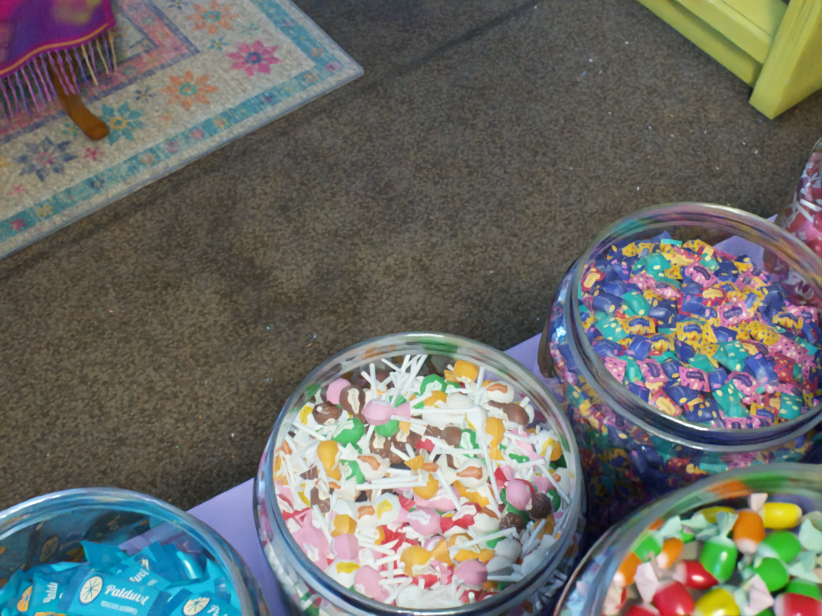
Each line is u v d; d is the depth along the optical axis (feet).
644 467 2.584
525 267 5.318
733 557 1.720
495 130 5.836
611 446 2.588
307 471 2.427
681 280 2.952
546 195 5.589
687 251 2.910
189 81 5.917
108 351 4.939
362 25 6.265
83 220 5.363
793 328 2.806
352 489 2.393
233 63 6.012
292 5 6.312
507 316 5.147
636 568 1.704
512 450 2.535
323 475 2.407
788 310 2.841
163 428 4.728
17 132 5.649
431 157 5.704
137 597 2.395
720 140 5.868
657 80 6.113
